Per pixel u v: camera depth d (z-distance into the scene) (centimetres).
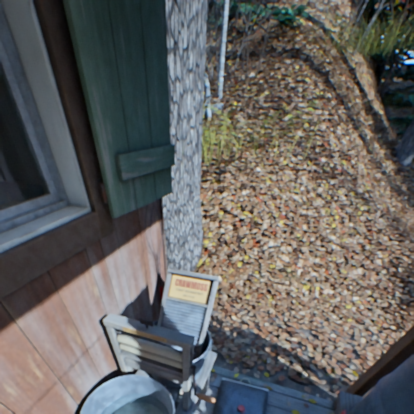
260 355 196.6
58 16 49.3
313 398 168.8
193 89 185.2
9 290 56.7
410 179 384.4
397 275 261.6
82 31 50.3
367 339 224.5
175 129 195.1
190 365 91.6
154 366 104.2
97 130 61.2
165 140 82.9
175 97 181.4
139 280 115.6
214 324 234.1
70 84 55.6
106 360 109.3
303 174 302.9
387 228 287.7
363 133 356.7
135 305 119.3
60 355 81.2
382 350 210.2
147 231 109.1
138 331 84.9
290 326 243.0
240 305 273.5
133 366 109.2
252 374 185.2
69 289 76.2
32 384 73.8
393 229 293.0
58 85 54.5
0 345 60.6
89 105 57.6
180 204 238.1
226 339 213.2
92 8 50.2
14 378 67.3
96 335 96.7
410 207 341.0
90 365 98.9
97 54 54.4
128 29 58.0
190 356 87.3
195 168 225.7
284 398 169.2
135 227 99.6
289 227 275.8
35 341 70.0
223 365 192.2
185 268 283.6
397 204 326.5
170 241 260.9
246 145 301.9
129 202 79.9
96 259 83.6
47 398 81.6
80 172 67.2
